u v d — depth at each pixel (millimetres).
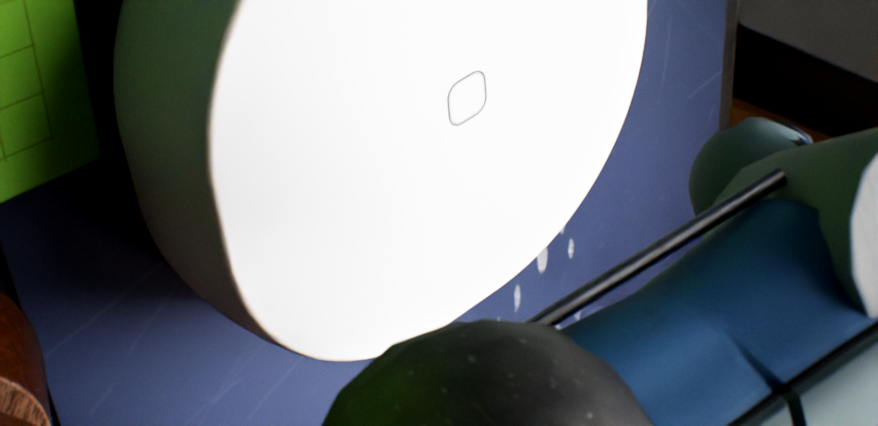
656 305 150
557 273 426
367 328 312
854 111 593
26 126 272
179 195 272
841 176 154
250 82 258
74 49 272
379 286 307
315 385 370
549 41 310
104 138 289
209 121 257
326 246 289
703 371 145
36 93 270
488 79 300
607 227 435
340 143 278
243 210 271
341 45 268
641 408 141
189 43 255
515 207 328
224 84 255
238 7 250
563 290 433
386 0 271
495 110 306
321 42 264
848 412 147
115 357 317
